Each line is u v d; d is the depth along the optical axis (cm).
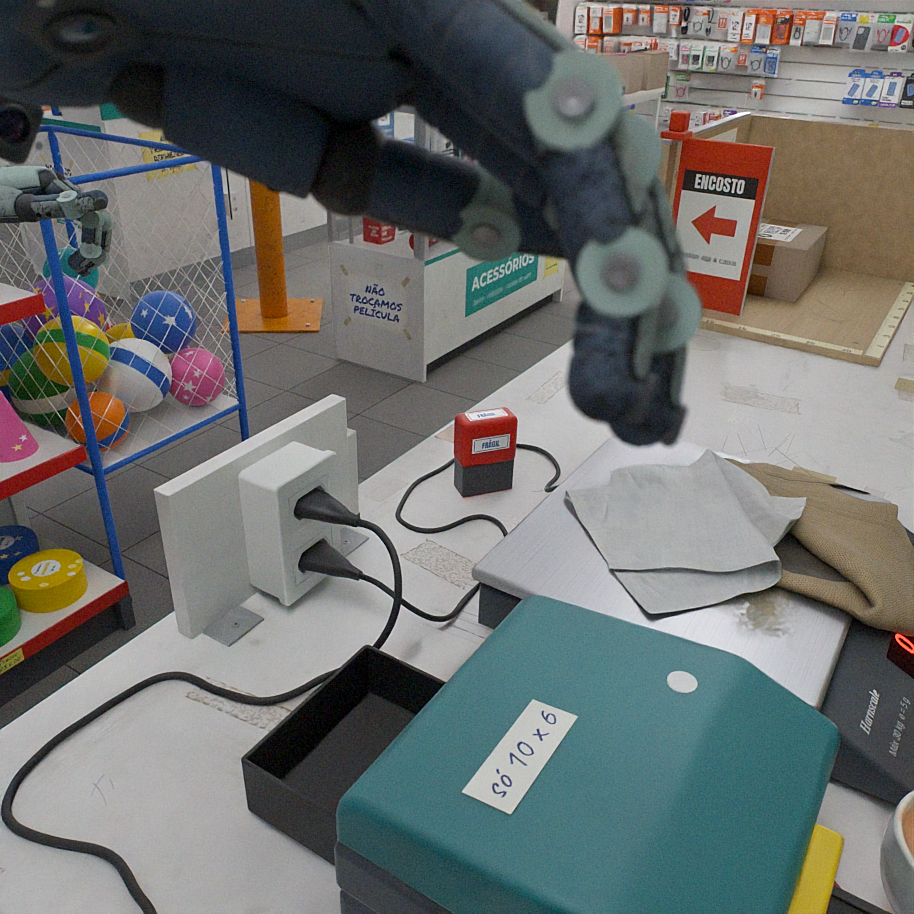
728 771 40.5
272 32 13.4
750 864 37.1
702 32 554.9
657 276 10.9
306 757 56.3
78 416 188.7
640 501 73.5
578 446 96.6
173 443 280.1
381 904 41.6
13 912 47.2
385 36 12.9
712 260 129.4
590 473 78.3
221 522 65.8
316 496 67.4
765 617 60.8
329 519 65.8
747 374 116.0
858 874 50.6
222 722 59.6
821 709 55.4
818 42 529.2
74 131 214.7
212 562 66.3
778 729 43.5
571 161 11.0
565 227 11.4
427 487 88.0
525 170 14.7
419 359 323.8
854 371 117.9
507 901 35.6
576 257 11.4
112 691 61.9
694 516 70.2
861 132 145.8
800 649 58.1
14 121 22.4
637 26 582.8
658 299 11.2
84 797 53.9
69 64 14.3
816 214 154.8
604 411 11.4
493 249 16.9
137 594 211.7
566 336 374.6
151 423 210.5
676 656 46.9
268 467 66.6
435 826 37.7
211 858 50.4
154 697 61.5
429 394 318.4
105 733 58.5
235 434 286.7
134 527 237.1
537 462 93.2
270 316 380.7
